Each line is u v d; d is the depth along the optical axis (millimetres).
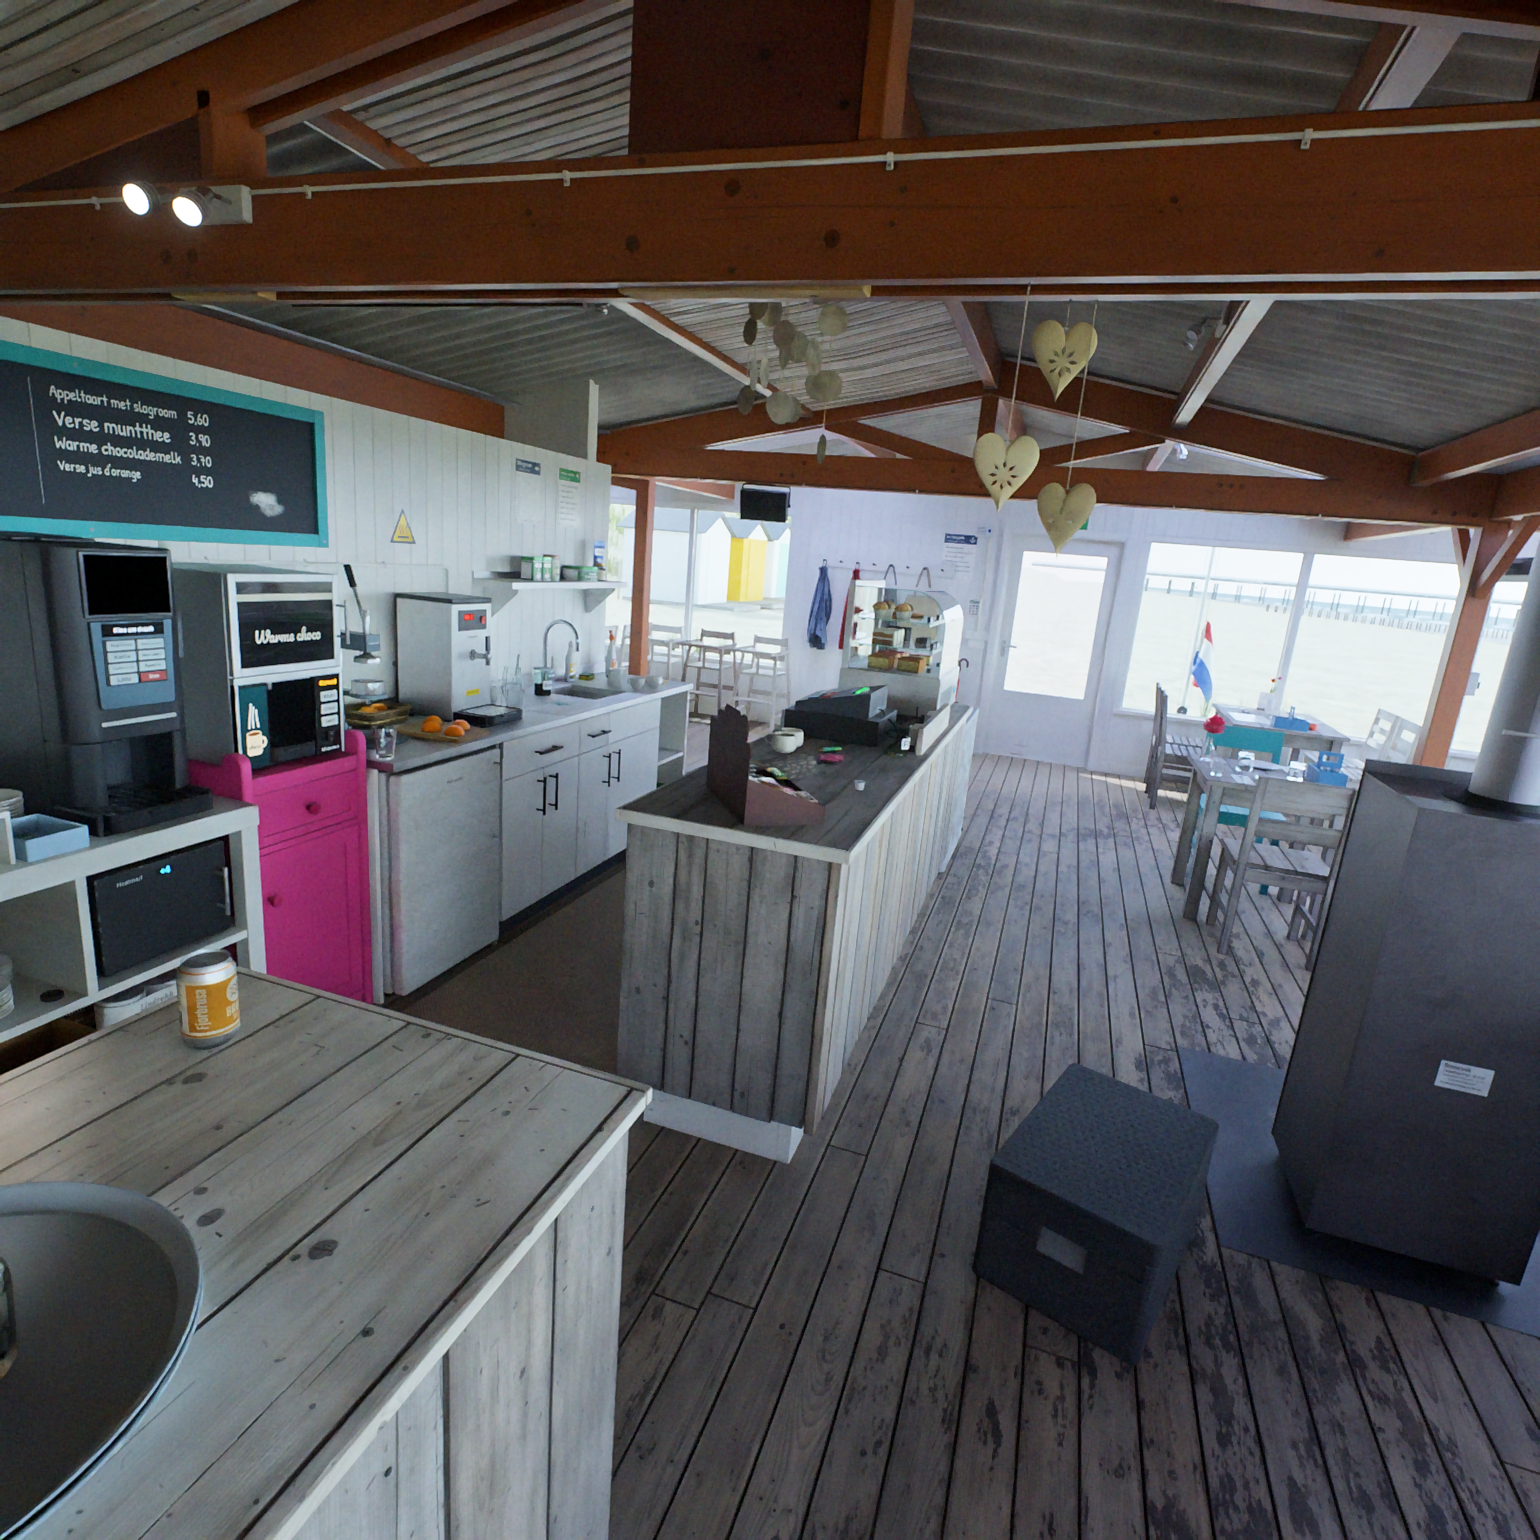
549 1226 957
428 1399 788
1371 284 1266
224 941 2402
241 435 2813
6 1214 822
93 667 2036
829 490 8213
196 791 2316
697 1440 1694
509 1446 948
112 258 1882
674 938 2349
